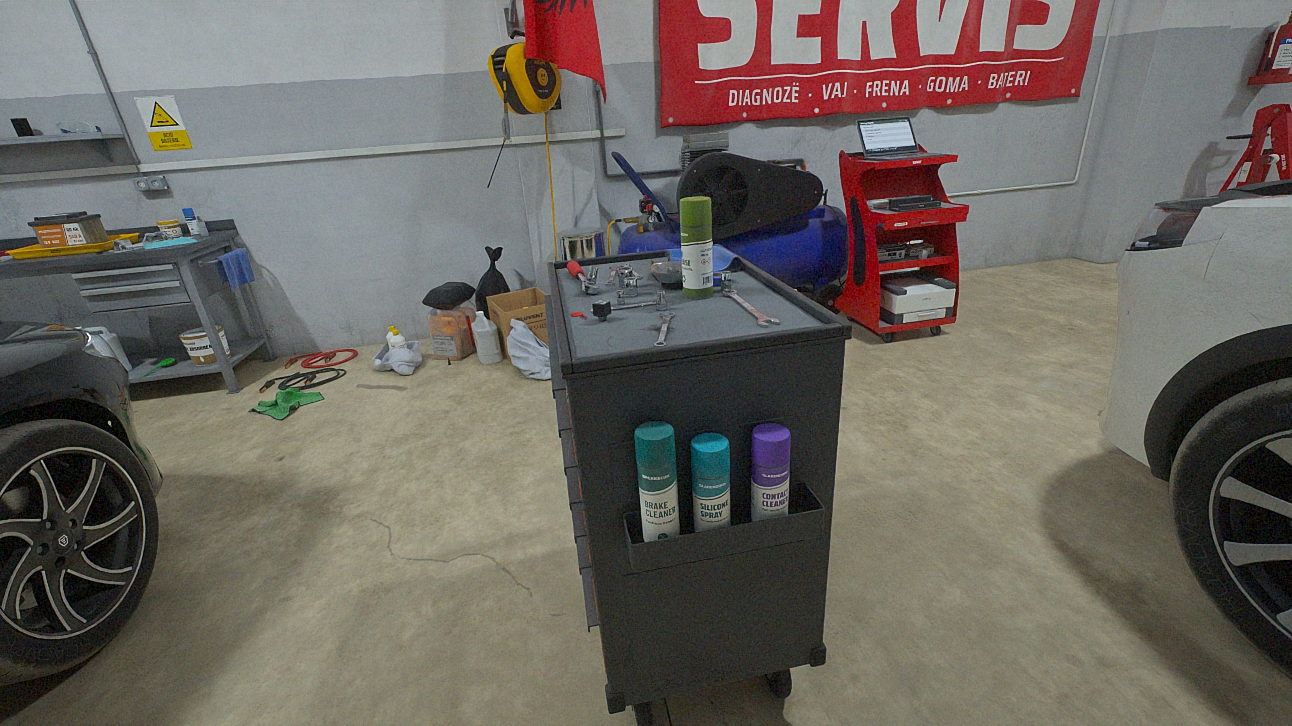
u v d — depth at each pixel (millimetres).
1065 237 4613
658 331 1000
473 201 3642
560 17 2840
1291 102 4543
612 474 946
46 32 2935
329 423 2816
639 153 3727
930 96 3942
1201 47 3933
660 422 898
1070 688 1312
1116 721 1237
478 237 3731
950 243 3234
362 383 3255
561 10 2827
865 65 3754
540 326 3360
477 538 1940
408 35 3240
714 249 1460
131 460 1770
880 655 1424
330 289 3676
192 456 2601
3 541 1455
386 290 3745
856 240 3290
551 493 2150
